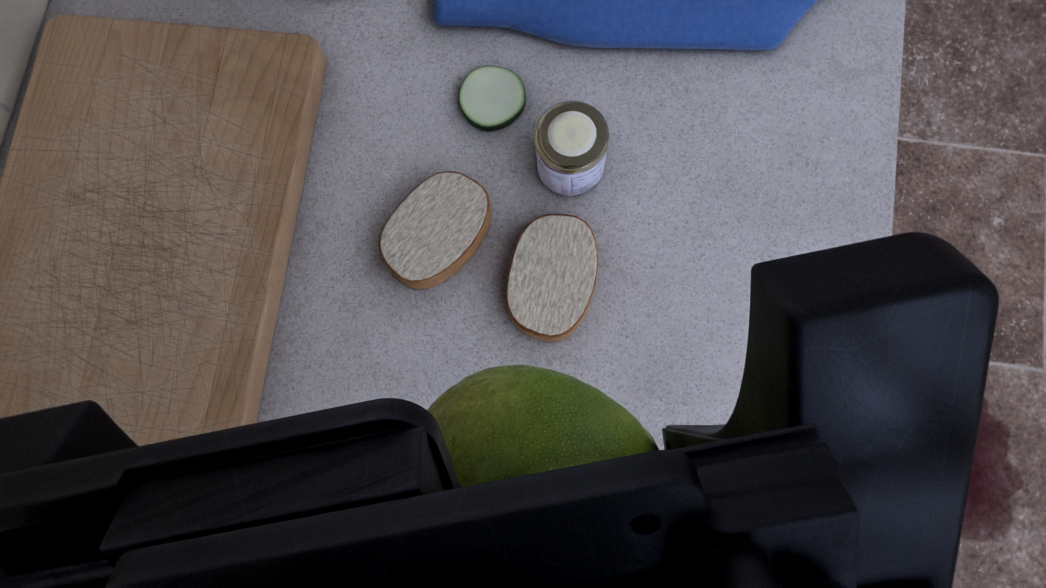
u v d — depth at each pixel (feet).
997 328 4.466
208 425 1.526
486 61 1.749
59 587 0.234
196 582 0.201
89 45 1.738
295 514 0.215
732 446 0.226
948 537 0.300
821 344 0.245
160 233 1.624
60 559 0.259
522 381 0.595
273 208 1.622
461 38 1.766
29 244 1.637
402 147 1.714
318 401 1.596
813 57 1.703
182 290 1.593
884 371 0.252
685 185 1.654
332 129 1.734
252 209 1.624
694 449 0.226
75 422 0.272
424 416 0.241
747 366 0.303
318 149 1.725
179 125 1.679
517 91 1.698
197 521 0.219
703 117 1.687
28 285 1.616
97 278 1.610
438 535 0.196
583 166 1.498
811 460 0.214
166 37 1.731
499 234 1.654
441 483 0.243
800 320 0.240
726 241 1.621
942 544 0.303
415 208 1.609
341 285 1.650
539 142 1.512
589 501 0.192
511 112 1.688
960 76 4.829
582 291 1.548
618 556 0.205
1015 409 4.359
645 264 1.620
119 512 0.230
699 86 1.704
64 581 0.240
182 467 0.239
